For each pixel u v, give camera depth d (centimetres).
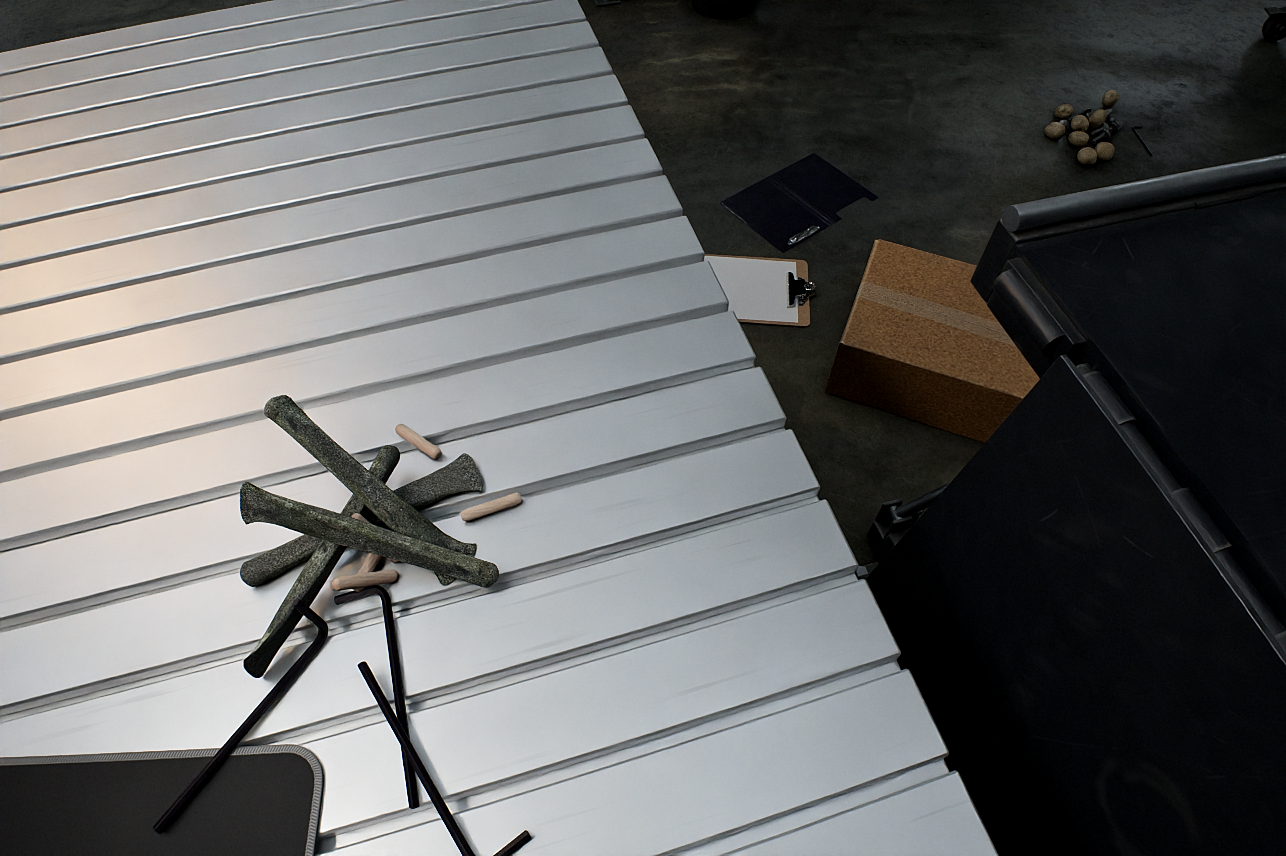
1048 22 239.4
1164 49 231.1
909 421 149.7
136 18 244.8
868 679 44.4
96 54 83.2
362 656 44.0
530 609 45.7
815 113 209.0
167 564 47.3
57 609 46.0
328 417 53.8
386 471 48.3
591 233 65.6
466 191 67.9
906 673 43.4
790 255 176.6
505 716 42.1
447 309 59.8
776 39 231.6
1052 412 55.1
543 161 70.3
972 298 147.0
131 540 48.2
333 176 69.3
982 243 179.0
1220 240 60.3
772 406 54.2
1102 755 54.2
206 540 48.3
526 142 72.0
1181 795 48.1
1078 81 219.6
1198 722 46.5
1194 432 49.5
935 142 201.6
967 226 182.4
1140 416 51.2
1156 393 51.3
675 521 49.0
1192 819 47.5
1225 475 47.6
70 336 58.4
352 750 41.0
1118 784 53.0
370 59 80.8
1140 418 51.3
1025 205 58.9
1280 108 213.6
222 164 70.6
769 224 182.4
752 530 48.6
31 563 47.3
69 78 80.0
